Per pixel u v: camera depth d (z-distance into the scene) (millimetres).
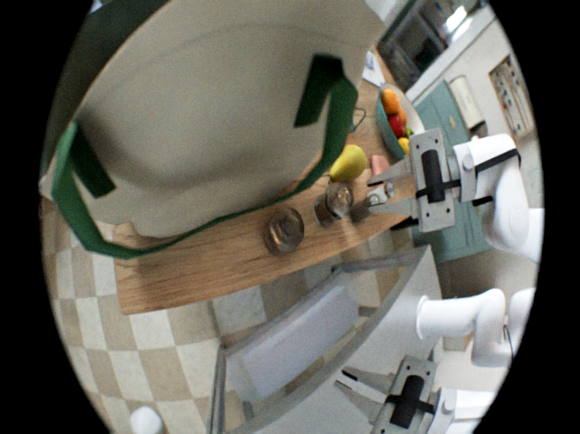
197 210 278
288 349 763
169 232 280
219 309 923
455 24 2302
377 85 634
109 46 117
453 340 985
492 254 917
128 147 92
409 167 266
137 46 54
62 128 73
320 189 422
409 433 111
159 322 774
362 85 598
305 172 419
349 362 353
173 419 611
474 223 902
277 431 263
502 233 121
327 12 101
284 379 717
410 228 1584
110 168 88
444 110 1027
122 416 425
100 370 466
